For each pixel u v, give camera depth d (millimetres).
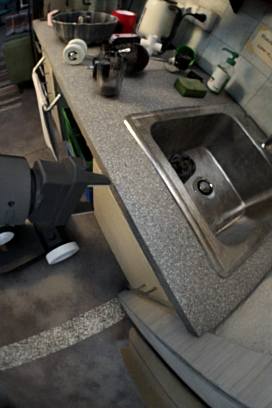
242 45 427
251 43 396
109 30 465
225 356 170
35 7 516
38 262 991
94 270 1062
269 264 331
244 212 580
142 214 304
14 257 820
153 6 440
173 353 252
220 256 307
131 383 821
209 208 552
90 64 448
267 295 261
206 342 222
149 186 328
